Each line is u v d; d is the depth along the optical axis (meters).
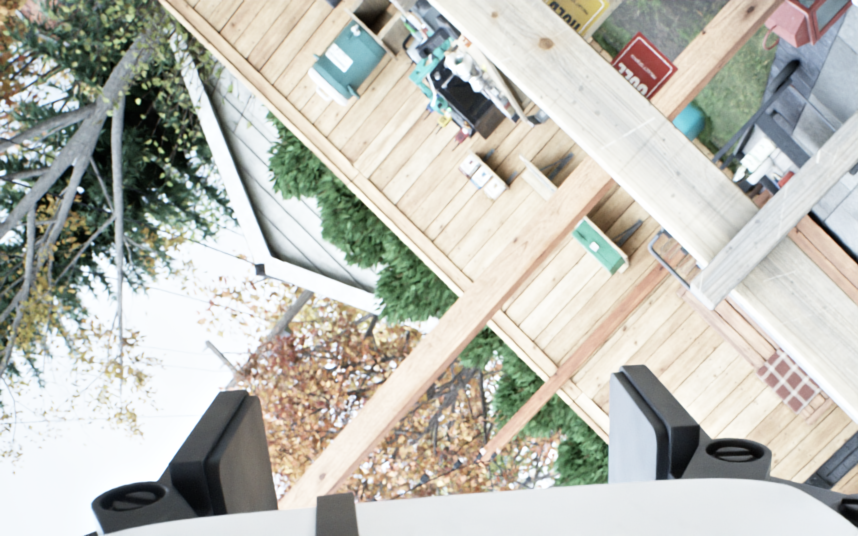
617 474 0.171
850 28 2.615
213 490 0.128
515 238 2.231
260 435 0.159
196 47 7.893
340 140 5.610
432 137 5.517
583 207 2.195
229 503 0.132
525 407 5.557
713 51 2.092
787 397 5.337
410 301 6.845
